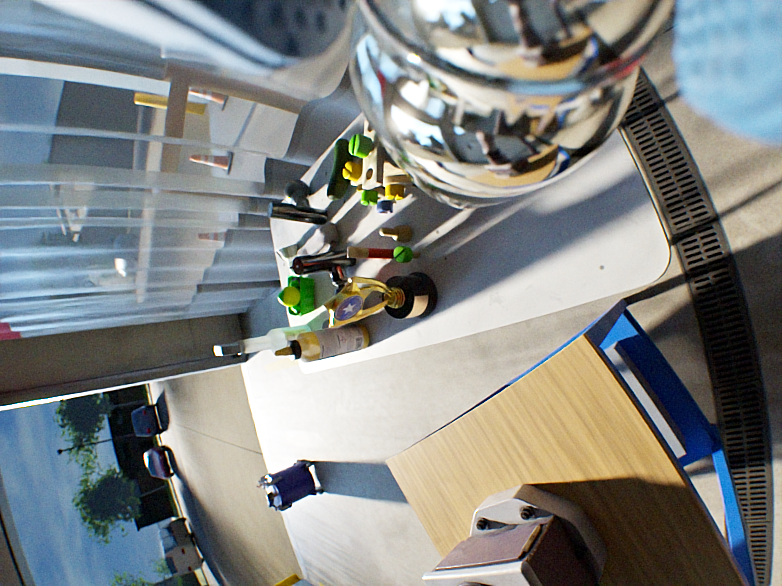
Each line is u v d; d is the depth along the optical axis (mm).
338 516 2360
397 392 1725
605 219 364
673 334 812
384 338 686
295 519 3035
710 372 745
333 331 663
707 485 723
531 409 459
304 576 3181
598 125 64
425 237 582
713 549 264
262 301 2899
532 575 295
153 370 2599
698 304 753
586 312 1013
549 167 74
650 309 859
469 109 58
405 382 1675
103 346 2423
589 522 386
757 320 629
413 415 1655
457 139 70
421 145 77
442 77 51
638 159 827
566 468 421
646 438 339
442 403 1510
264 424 3239
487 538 432
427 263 585
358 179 518
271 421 3079
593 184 369
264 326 2920
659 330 843
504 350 1257
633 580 336
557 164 74
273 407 2989
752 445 632
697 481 747
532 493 442
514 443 483
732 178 637
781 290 574
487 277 501
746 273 643
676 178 755
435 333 587
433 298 570
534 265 443
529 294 453
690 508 292
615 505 366
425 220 578
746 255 639
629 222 343
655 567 316
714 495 703
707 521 275
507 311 482
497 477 509
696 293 755
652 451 333
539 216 429
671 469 314
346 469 2179
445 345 1469
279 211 703
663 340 835
